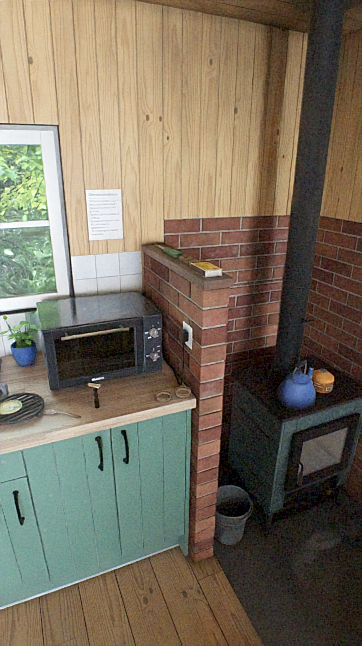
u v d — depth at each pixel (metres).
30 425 1.213
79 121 1.452
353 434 1.758
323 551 1.763
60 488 1.394
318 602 1.541
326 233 1.974
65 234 1.628
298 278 1.654
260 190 1.878
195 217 1.789
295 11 1.441
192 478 1.568
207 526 1.647
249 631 1.443
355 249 1.820
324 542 1.808
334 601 1.544
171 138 1.613
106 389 1.421
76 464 1.314
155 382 1.473
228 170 1.770
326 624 1.459
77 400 1.350
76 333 1.327
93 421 1.239
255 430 1.764
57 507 1.348
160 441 1.430
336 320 1.998
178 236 1.790
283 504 1.804
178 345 1.485
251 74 1.649
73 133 1.457
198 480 1.515
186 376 1.452
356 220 1.782
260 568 1.686
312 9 1.313
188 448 1.502
